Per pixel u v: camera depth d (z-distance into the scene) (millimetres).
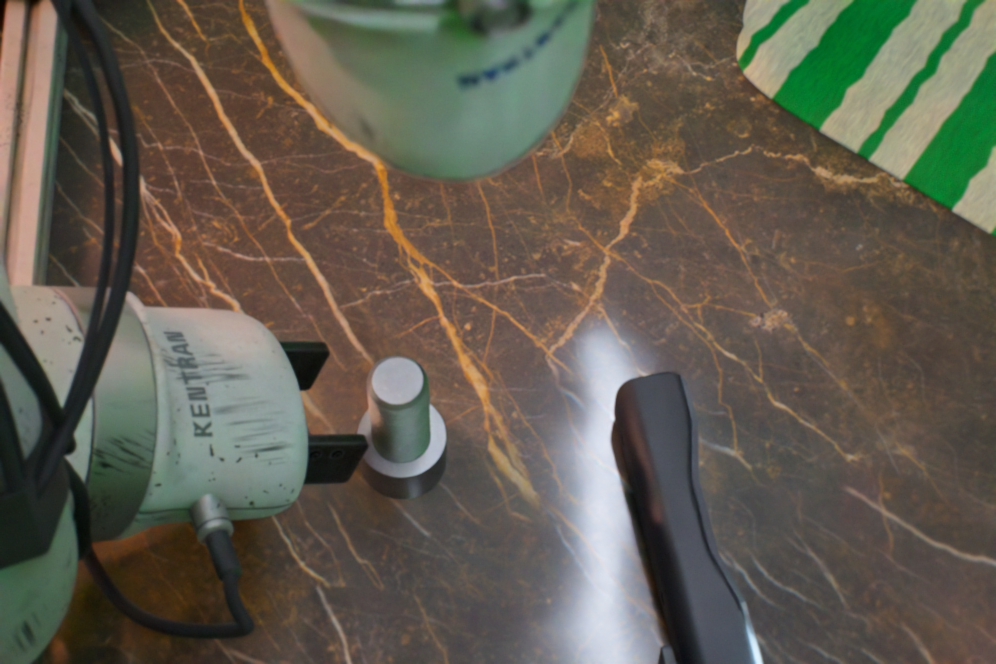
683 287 868
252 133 894
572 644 811
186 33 913
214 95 901
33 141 869
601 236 877
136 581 819
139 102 900
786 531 829
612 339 859
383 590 819
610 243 876
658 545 802
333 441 765
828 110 897
